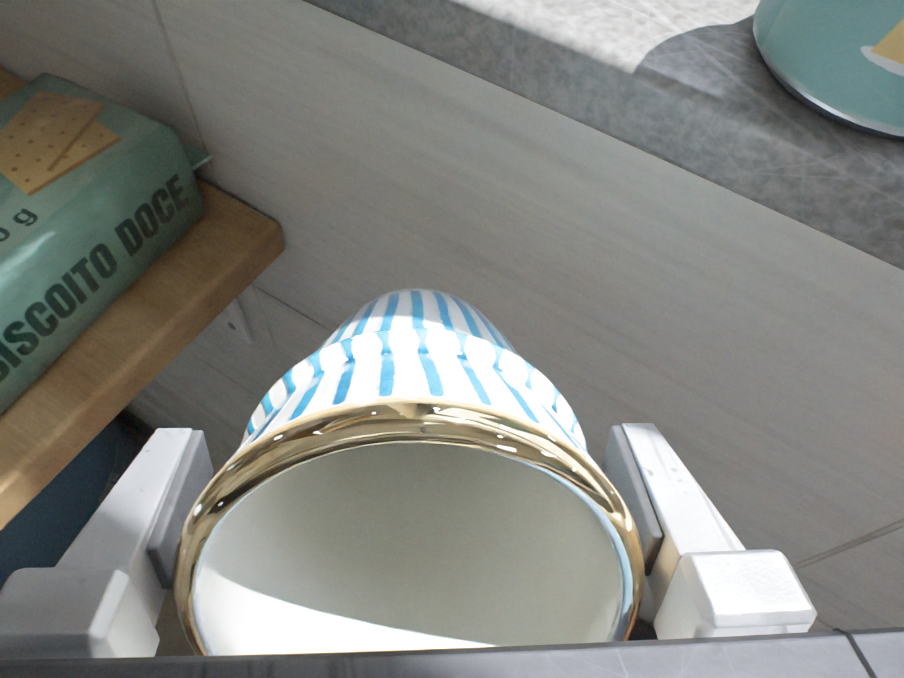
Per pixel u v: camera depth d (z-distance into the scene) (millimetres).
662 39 126
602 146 157
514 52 133
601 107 131
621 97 127
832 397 176
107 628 79
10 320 202
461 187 197
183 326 252
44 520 925
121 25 234
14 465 212
